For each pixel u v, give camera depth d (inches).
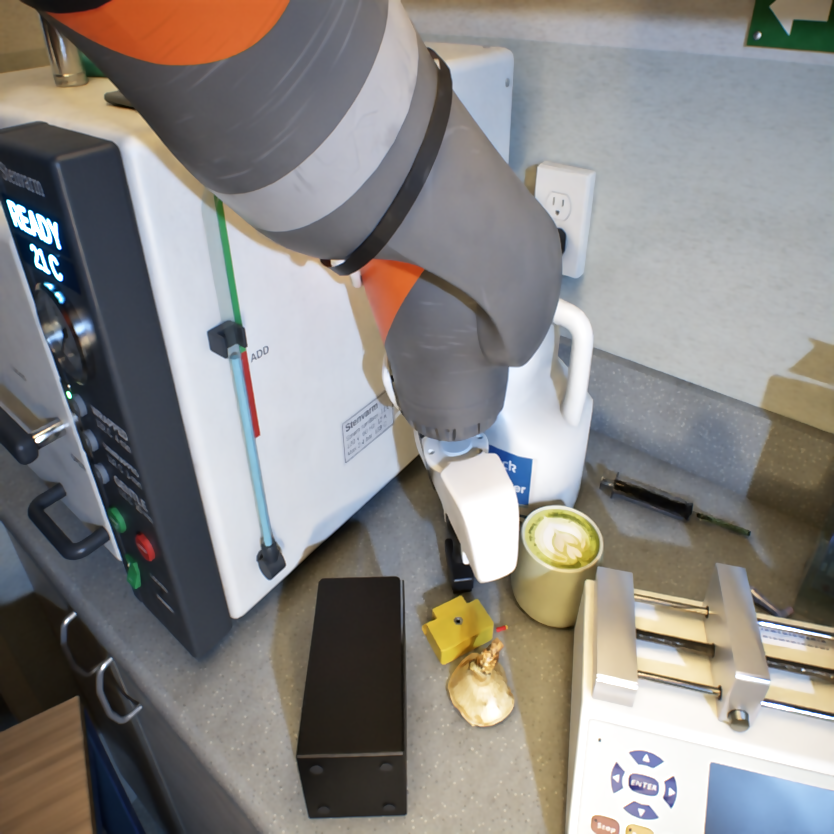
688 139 25.35
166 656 23.09
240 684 22.15
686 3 23.45
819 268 24.05
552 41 27.39
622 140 27.13
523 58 28.57
